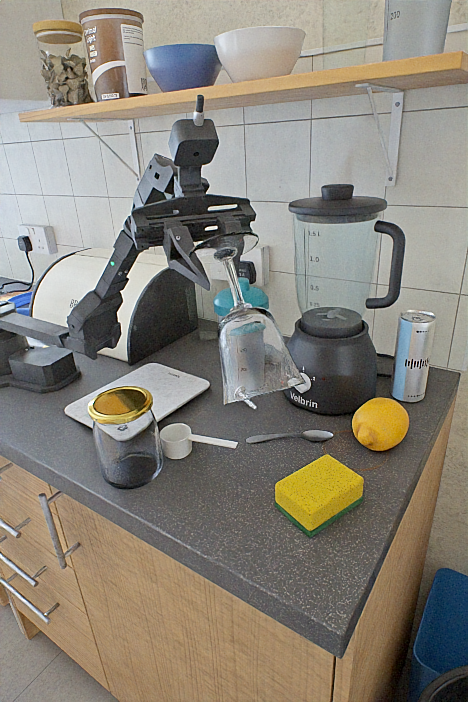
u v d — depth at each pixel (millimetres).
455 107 706
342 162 836
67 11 1064
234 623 604
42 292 1103
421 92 724
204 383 833
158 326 1001
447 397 780
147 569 693
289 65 711
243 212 545
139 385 839
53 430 749
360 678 567
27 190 1420
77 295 1039
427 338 714
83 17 823
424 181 770
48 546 916
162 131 1040
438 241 794
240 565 492
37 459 681
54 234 1428
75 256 1166
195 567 526
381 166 800
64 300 1055
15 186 1449
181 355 991
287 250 973
